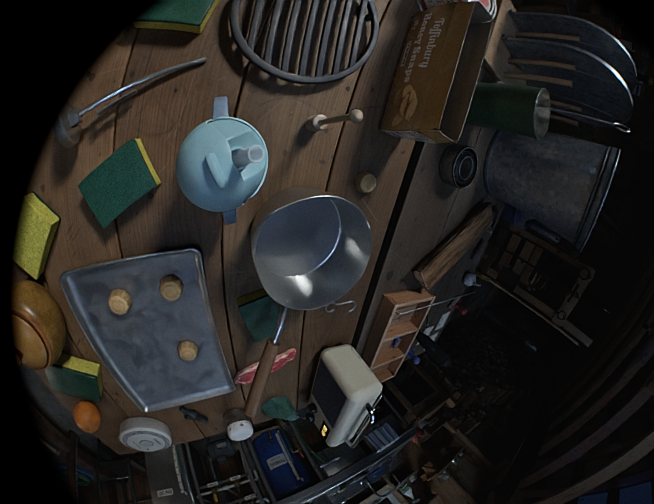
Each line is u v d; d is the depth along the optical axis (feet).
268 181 0.742
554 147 1.098
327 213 0.972
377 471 5.985
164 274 0.631
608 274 10.643
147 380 0.740
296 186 0.800
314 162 0.809
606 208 8.495
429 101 0.623
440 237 1.845
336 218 1.017
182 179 0.314
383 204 1.164
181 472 2.734
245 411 0.865
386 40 0.575
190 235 0.649
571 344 13.463
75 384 0.346
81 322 0.377
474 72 0.570
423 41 0.532
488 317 13.092
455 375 7.948
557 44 0.525
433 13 0.436
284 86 0.541
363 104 0.752
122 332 0.567
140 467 2.474
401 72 0.667
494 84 0.853
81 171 0.216
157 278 0.615
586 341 3.783
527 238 4.746
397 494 5.450
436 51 0.516
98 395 0.462
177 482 2.496
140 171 0.364
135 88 0.216
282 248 0.931
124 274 0.501
